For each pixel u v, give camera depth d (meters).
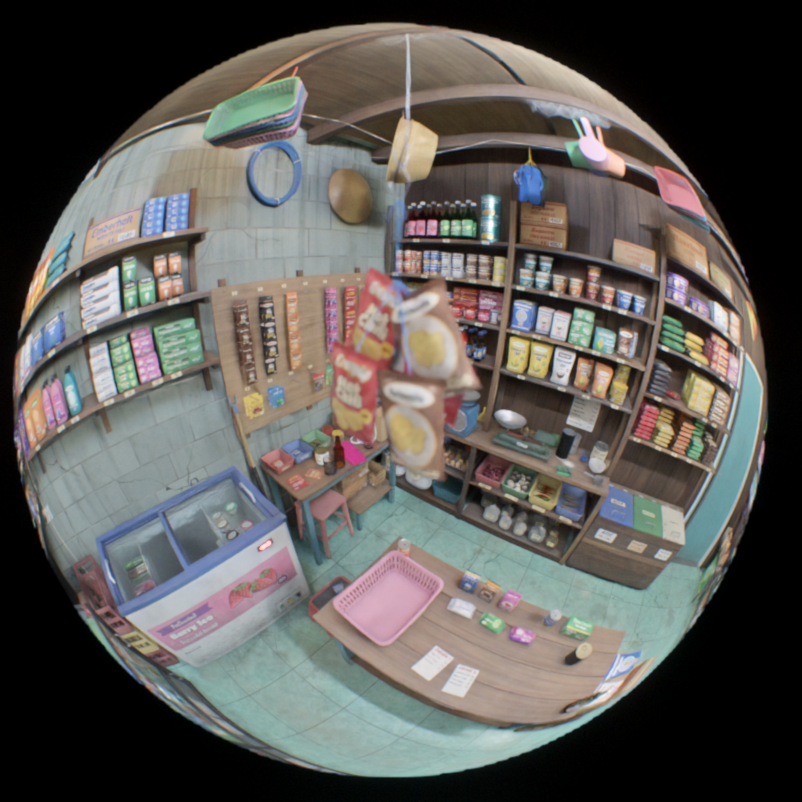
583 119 0.432
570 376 1.806
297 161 1.232
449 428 2.100
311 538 1.721
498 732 0.591
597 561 1.564
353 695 1.008
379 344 0.577
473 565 1.897
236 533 1.308
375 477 2.302
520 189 1.198
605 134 0.584
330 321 1.846
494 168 1.556
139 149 0.439
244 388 1.528
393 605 0.958
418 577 1.034
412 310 0.494
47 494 0.474
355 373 0.561
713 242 0.528
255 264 1.368
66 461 0.691
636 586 1.336
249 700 0.798
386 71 0.571
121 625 0.525
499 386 2.190
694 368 1.139
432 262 1.922
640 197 0.976
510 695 0.541
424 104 0.805
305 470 1.750
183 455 1.333
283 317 1.596
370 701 0.974
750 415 0.600
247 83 0.437
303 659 1.205
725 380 0.789
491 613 0.905
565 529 2.030
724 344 0.772
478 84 0.597
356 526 2.241
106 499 0.936
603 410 1.710
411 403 0.479
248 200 1.176
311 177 1.396
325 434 2.062
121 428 1.001
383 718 0.852
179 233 0.805
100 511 0.894
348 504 2.185
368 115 0.958
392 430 0.529
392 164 0.948
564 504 1.808
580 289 1.414
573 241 1.465
